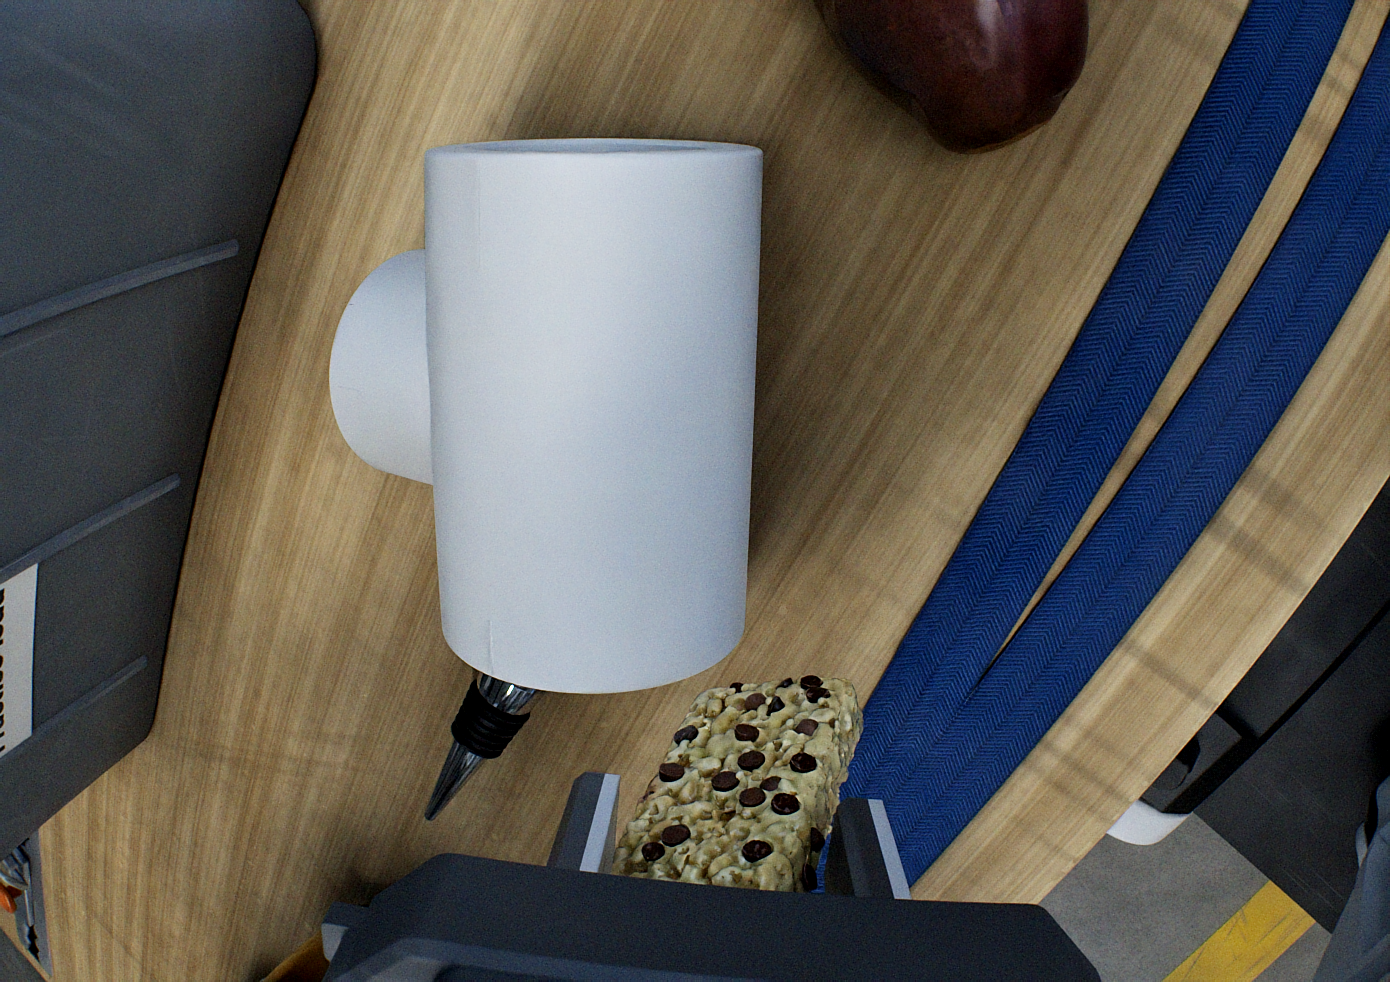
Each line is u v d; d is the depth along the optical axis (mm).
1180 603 297
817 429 328
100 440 362
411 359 293
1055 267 285
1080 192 276
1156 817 967
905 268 302
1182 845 1159
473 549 285
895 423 317
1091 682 315
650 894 160
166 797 544
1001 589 317
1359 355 254
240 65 318
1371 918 599
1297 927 1119
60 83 246
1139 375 282
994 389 302
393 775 452
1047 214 281
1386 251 242
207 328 389
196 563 467
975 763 337
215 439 438
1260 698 887
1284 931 1128
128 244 318
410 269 310
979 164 285
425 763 441
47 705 410
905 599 333
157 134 299
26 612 365
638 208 249
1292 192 250
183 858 558
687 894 160
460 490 283
